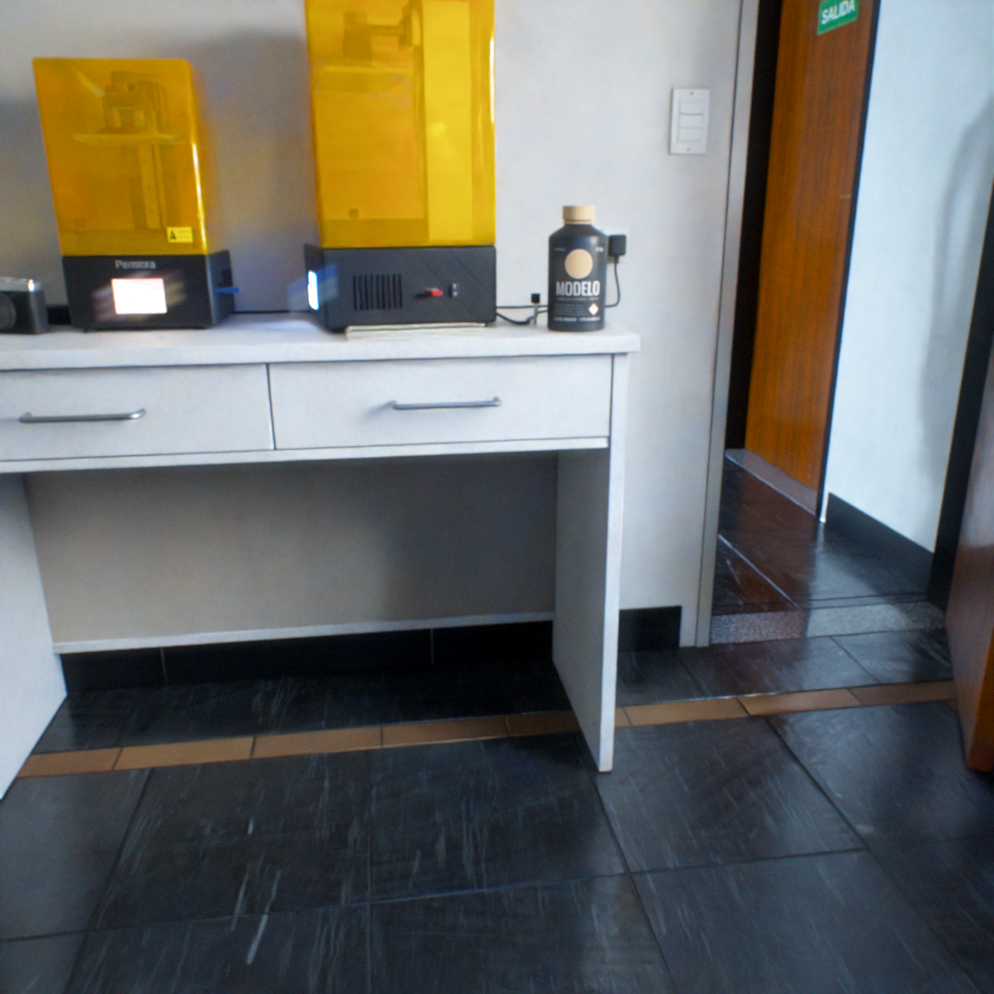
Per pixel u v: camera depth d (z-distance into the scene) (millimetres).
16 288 1370
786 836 1430
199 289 1402
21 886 1334
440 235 1487
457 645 1971
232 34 1549
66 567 1753
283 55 1570
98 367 1267
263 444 1329
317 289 1428
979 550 1760
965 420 2111
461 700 1840
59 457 1294
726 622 2184
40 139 1558
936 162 2241
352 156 1637
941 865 1364
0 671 1553
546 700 1838
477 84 1629
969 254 2135
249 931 1247
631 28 1636
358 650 1942
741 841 1419
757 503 3090
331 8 1558
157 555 1771
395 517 1816
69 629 1793
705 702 1826
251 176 1624
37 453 1288
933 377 2295
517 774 1594
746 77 1684
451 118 1436
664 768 1608
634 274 1778
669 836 1432
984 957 1195
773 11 3269
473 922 1260
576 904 1292
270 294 1693
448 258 1387
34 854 1402
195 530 1766
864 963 1186
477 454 1798
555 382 1362
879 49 2463
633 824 1461
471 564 1872
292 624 1857
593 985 1156
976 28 2072
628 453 1895
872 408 2585
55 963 1196
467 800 1524
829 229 3006
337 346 1280
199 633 1835
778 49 3313
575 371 1361
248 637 1846
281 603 1839
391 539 1829
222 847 1414
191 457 1322
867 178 2553
